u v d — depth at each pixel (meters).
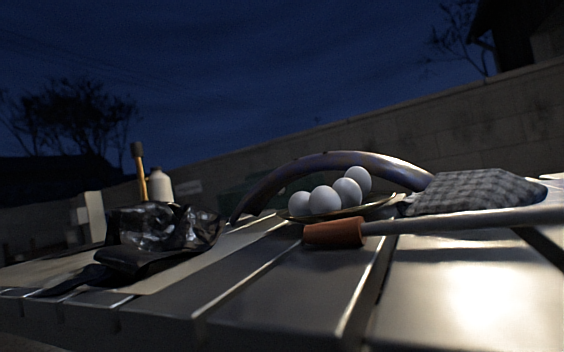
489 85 1.829
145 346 0.220
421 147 2.054
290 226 0.427
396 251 0.215
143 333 0.194
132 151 0.871
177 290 0.223
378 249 0.230
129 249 0.293
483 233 0.217
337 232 0.251
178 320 0.174
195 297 0.199
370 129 2.233
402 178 0.414
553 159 1.699
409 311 0.128
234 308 0.168
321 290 0.170
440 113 1.979
